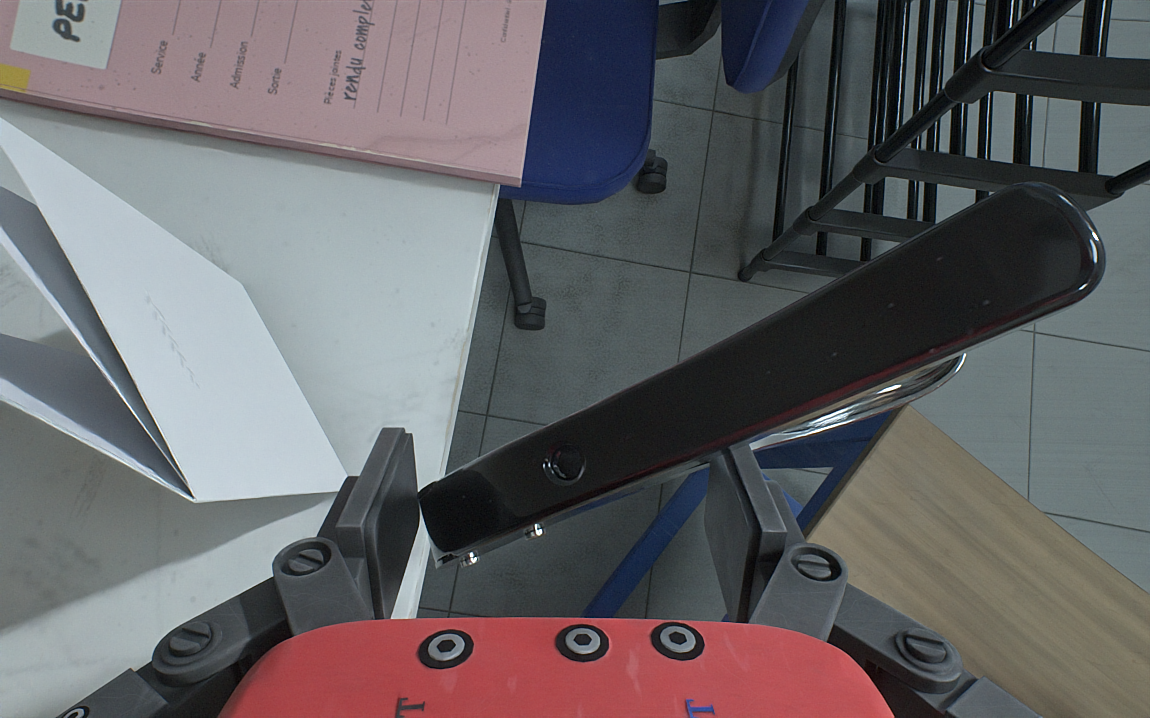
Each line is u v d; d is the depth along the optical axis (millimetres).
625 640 108
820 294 117
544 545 1079
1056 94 598
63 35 375
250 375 293
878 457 522
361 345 373
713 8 727
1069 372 1198
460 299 381
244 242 377
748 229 1198
